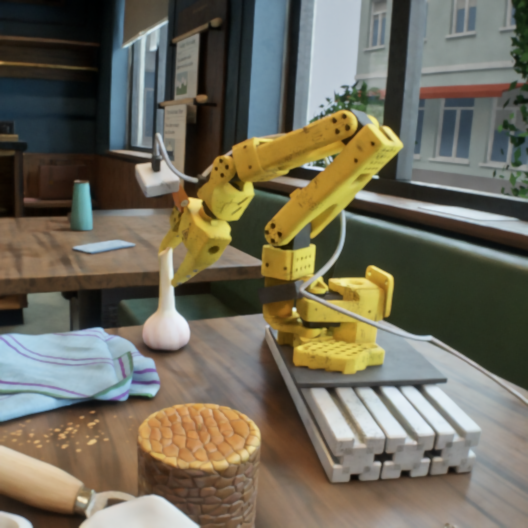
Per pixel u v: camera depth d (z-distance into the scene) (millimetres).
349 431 400
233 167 528
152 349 637
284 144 489
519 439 470
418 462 406
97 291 1302
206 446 305
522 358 816
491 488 396
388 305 519
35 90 4287
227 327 730
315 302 508
